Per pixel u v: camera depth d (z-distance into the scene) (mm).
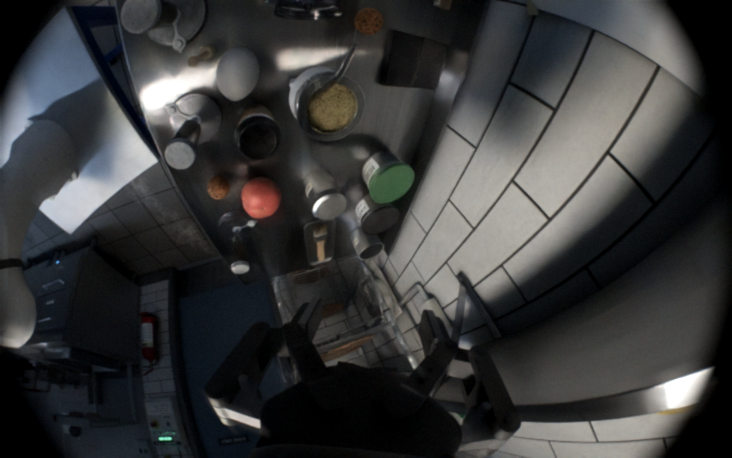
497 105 308
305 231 593
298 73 284
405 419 57
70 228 247
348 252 826
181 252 1512
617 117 128
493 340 411
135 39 116
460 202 467
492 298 428
